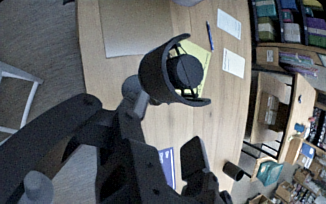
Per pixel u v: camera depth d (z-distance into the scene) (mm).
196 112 479
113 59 267
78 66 702
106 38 215
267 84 1188
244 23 242
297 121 1094
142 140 57
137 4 155
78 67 708
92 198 1500
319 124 1765
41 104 748
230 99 492
